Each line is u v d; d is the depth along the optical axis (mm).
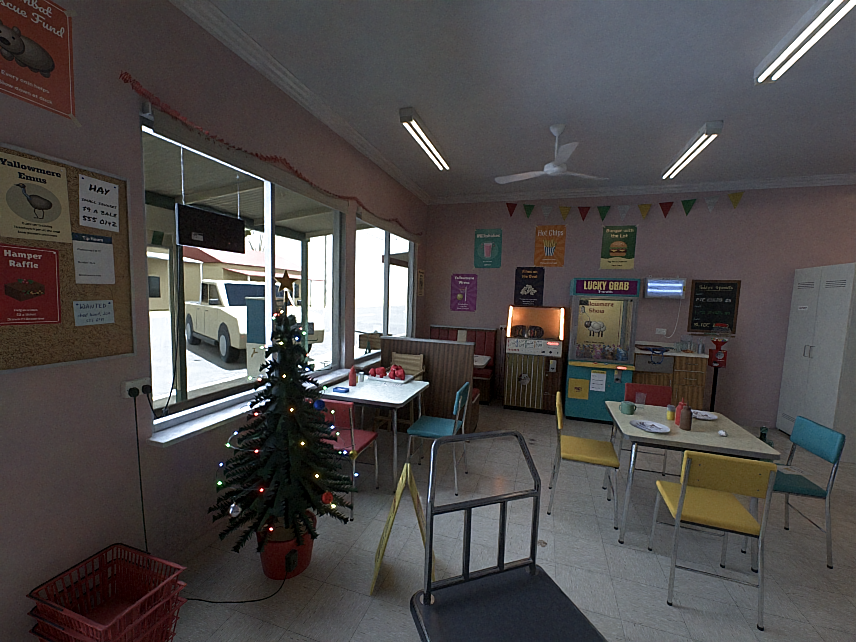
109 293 1648
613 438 2962
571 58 2330
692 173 4338
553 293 5359
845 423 3708
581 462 2575
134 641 1394
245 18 2072
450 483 3063
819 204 4355
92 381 1615
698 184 4655
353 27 2117
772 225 4508
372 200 4045
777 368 4605
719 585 2046
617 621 1797
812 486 2237
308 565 2100
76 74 1499
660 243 4892
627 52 2257
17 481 1400
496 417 4770
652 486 3117
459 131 3418
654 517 2276
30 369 1403
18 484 1403
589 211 5127
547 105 2908
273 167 2526
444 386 3954
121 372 1725
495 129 3354
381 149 3904
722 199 4644
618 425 2451
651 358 4530
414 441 3912
